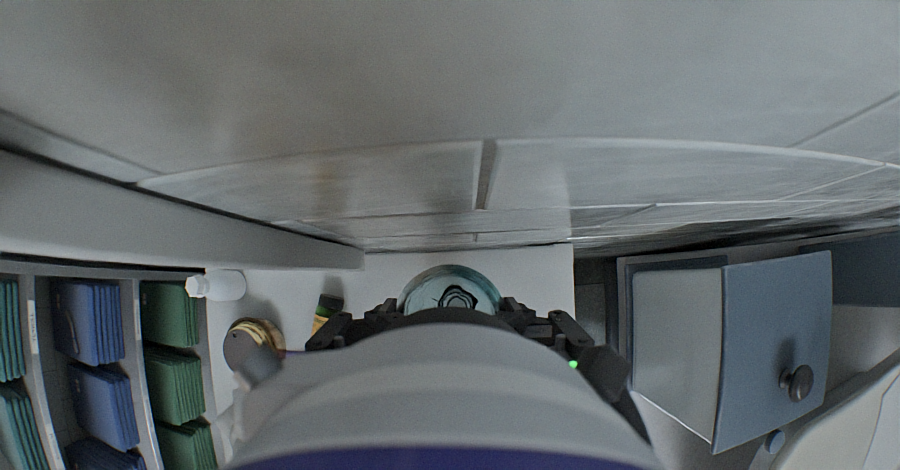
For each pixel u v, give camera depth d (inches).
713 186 5.29
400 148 3.55
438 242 14.14
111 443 23.54
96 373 25.47
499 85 2.29
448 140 3.34
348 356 2.78
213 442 39.69
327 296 15.69
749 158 3.60
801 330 8.55
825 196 6.02
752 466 10.85
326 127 2.84
